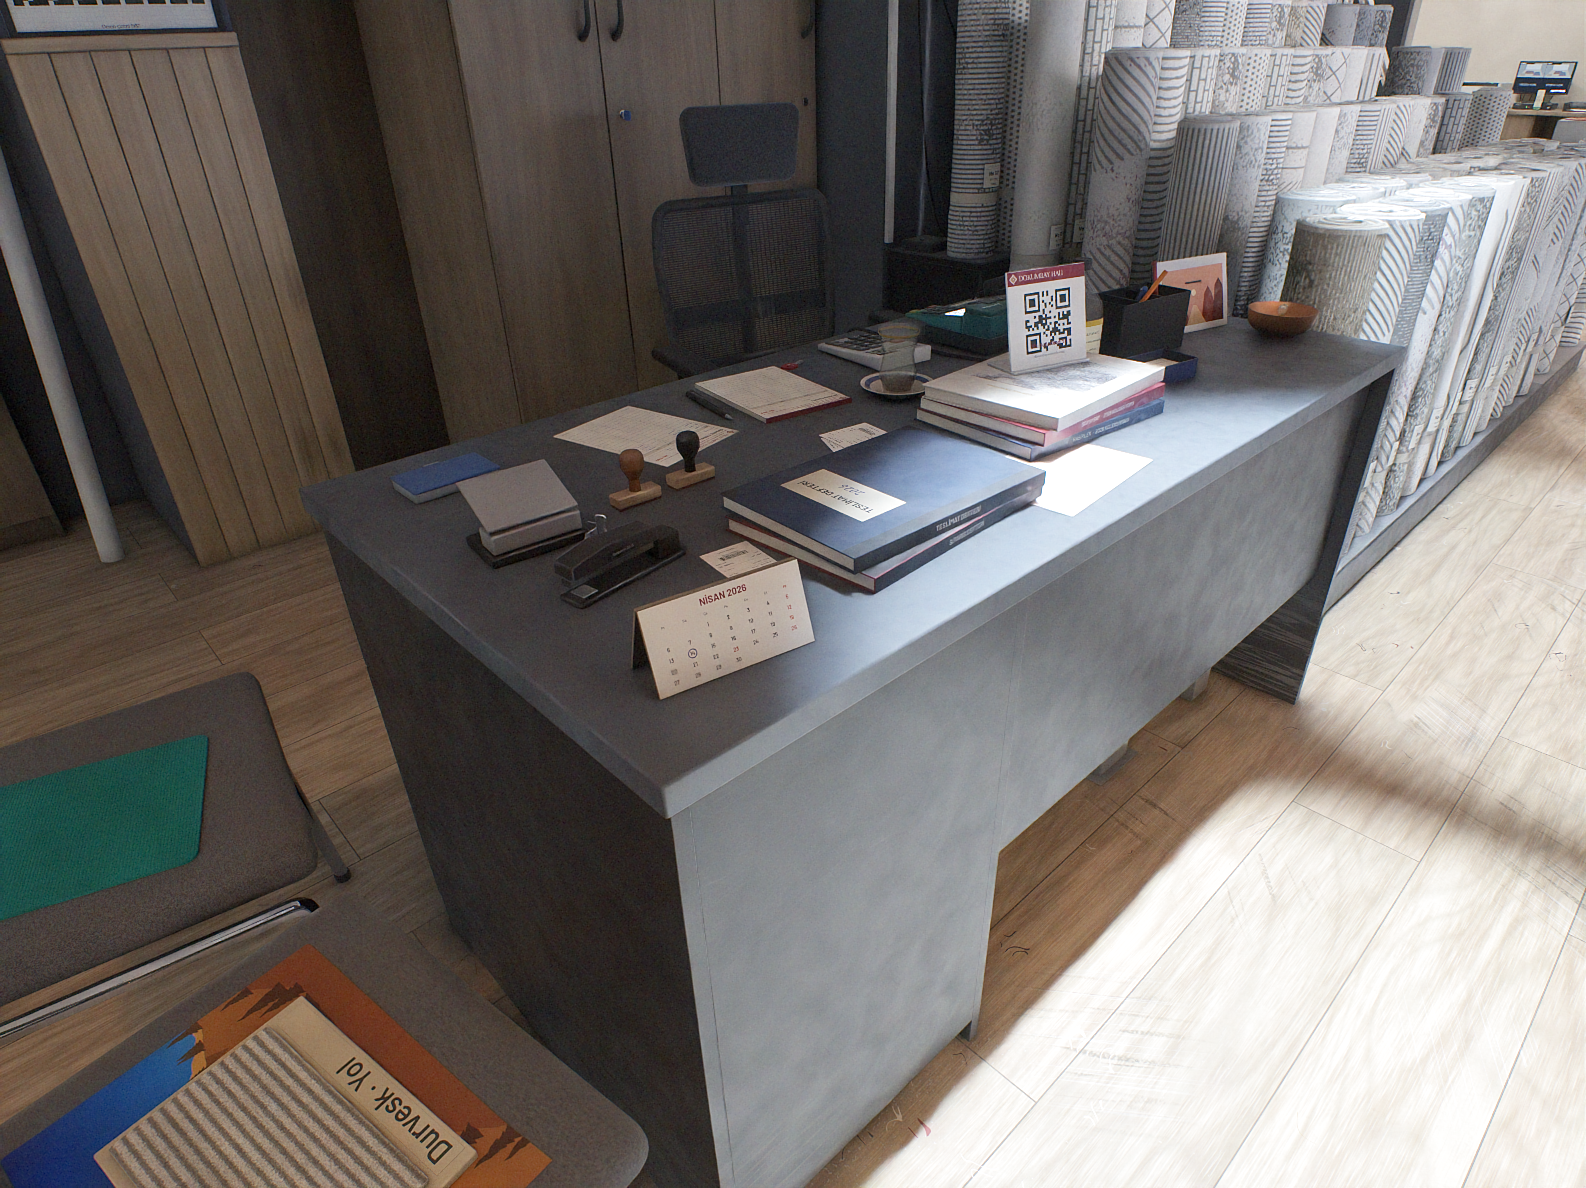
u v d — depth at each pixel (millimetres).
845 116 2731
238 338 2454
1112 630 1193
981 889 1123
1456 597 2286
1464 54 3601
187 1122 727
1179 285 1617
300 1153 705
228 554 2629
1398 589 2327
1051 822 1657
